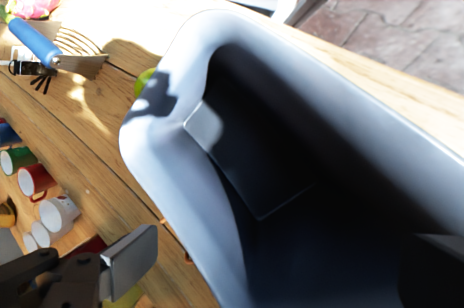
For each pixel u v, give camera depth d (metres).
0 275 0.060
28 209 0.673
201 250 0.083
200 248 0.084
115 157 0.285
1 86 0.580
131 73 0.233
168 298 0.196
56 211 0.449
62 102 0.369
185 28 0.073
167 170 0.120
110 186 0.302
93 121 0.313
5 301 0.054
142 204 0.250
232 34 0.053
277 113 0.058
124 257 0.058
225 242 0.080
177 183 0.113
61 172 0.410
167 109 0.123
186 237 0.092
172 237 0.205
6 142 0.574
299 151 0.055
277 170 0.079
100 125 0.301
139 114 0.120
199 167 0.128
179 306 0.175
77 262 0.059
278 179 0.078
